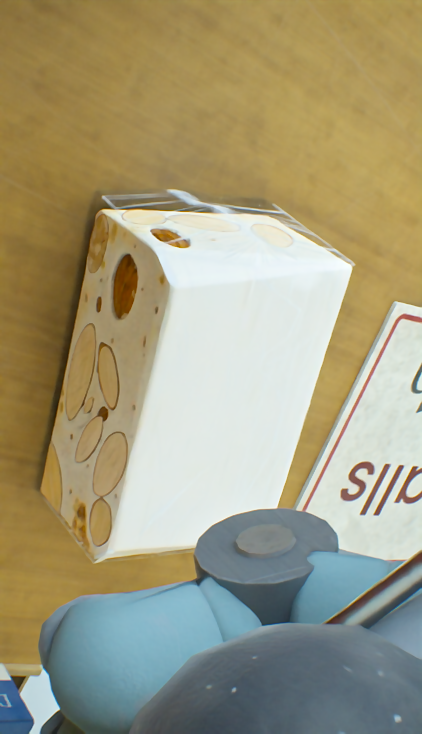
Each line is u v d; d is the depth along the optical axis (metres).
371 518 0.297
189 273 0.178
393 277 0.253
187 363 0.184
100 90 0.184
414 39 0.219
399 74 0.222
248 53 0.198
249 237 0.198
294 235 0.207
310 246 0.202
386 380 0.269
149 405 0.184
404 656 0.061
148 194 0.201
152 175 0.199
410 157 0.236
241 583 0.110
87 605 0.110
